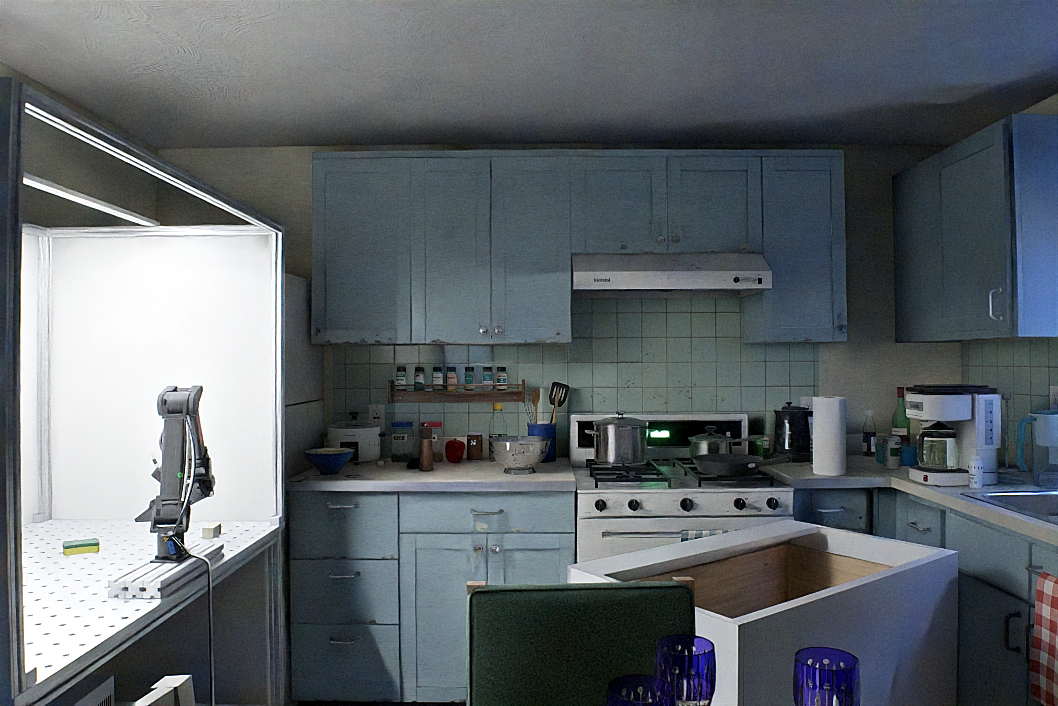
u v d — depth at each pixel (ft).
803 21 6.917
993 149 8.304
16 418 3.720
